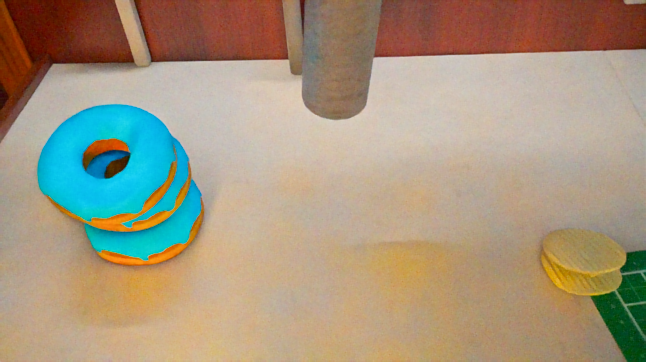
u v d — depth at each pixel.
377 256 0.472
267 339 0.424
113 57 0.700
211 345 0.423
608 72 0.630
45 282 0.473
